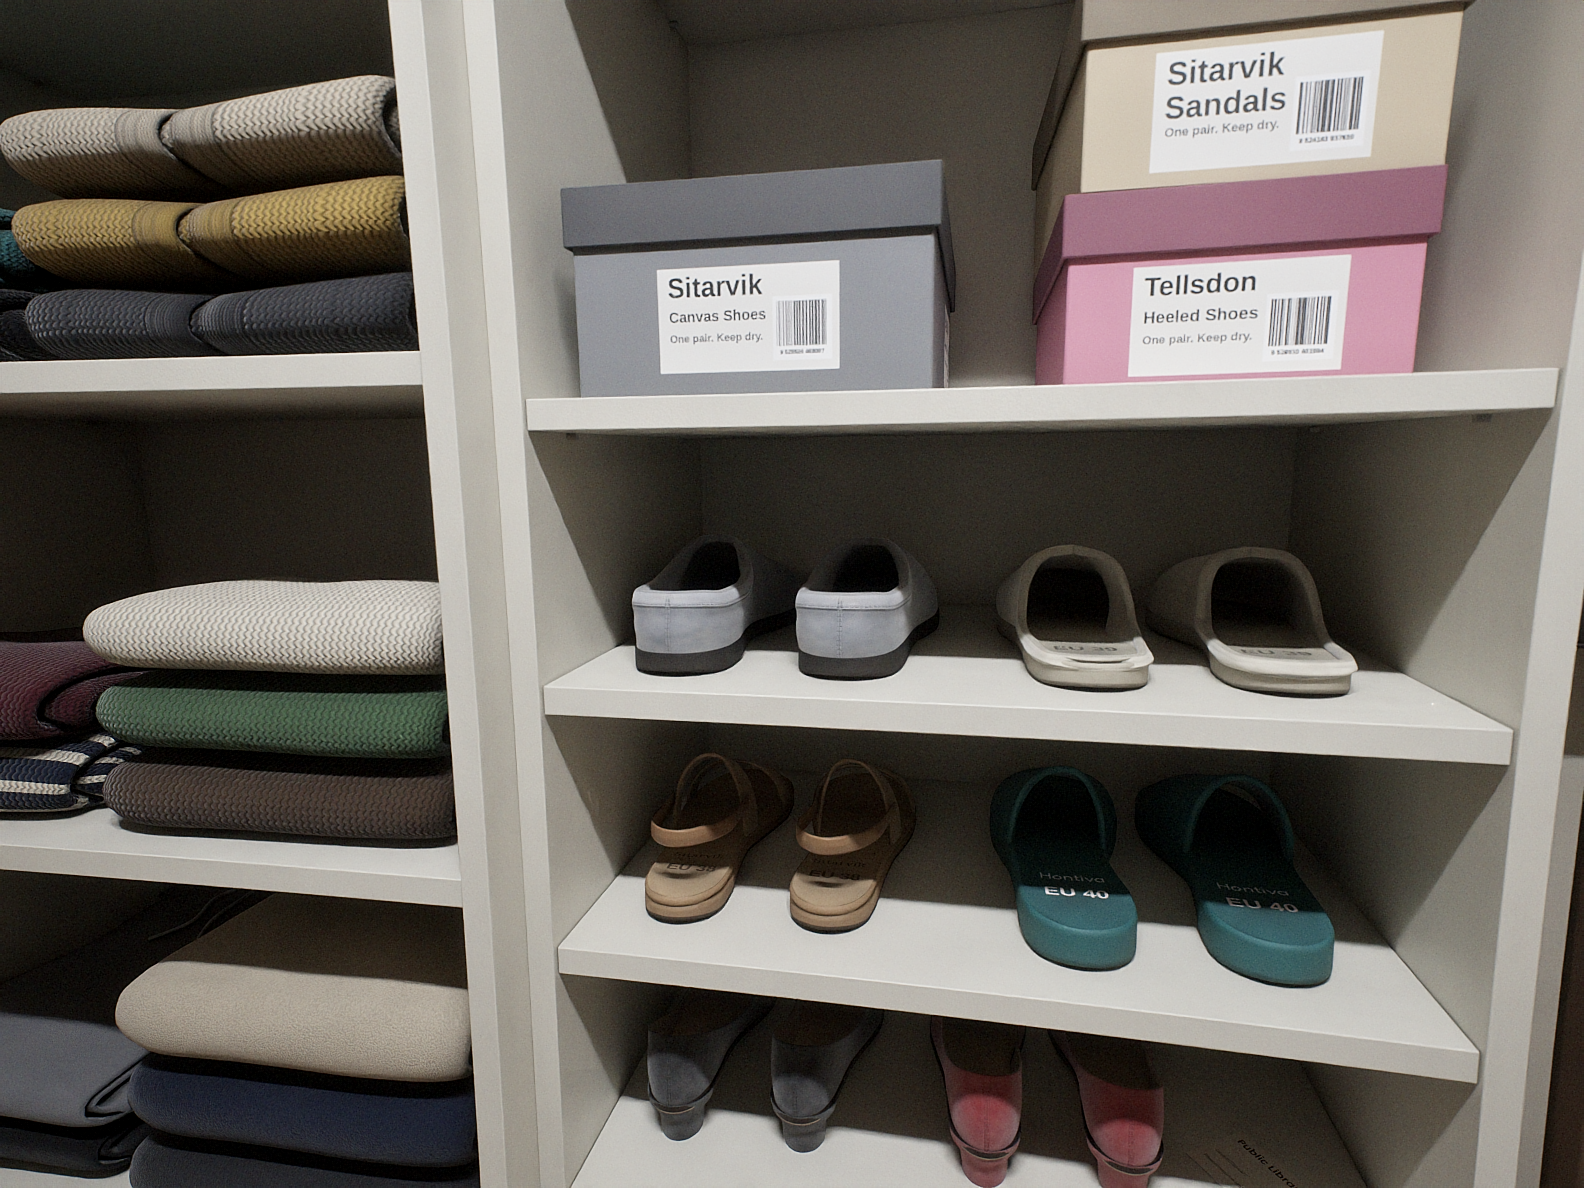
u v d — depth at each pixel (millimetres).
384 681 598
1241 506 790
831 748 902
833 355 515
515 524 546
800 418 505
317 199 516
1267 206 484
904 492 846
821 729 901
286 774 607
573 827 615
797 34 799
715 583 813
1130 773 846
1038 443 815
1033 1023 535
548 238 564
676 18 768
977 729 513
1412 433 570
